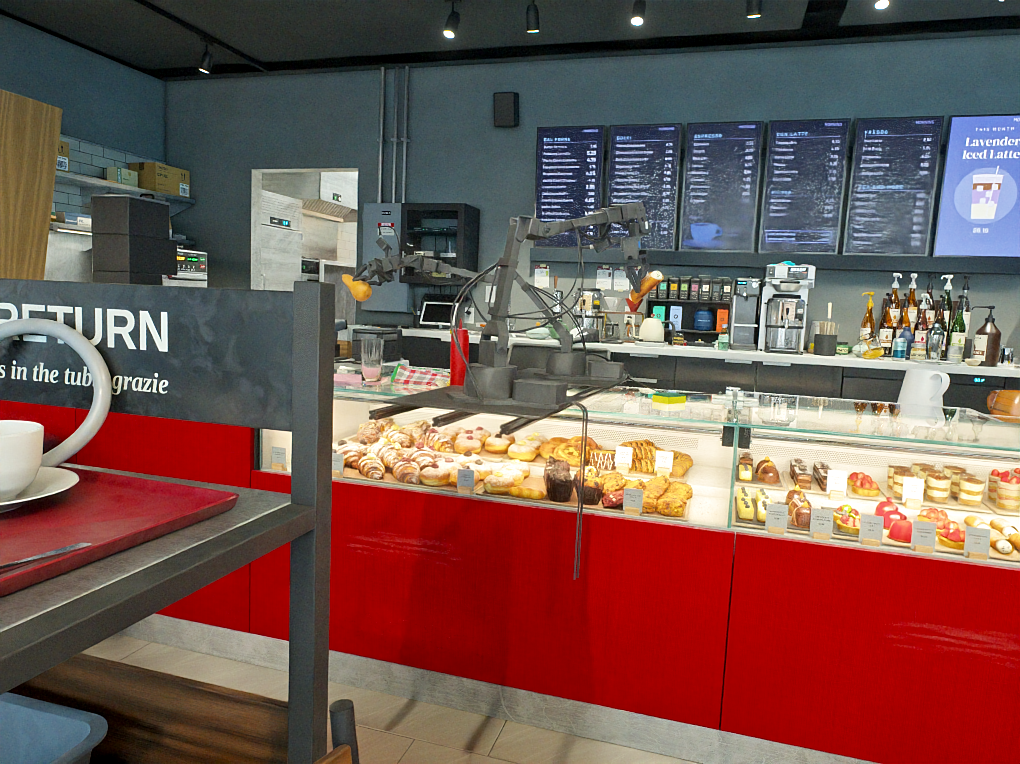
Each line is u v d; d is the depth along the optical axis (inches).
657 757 71.41
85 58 196.75
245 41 184.88
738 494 77.63
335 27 172.37
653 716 71.64
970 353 159.05
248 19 169.78
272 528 24.65
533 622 74.49
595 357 107.04
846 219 168.04
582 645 73.14
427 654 78.48
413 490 77.81
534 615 74.39
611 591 71.74
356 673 81.56
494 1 153.30
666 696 71.05
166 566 20.79
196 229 226.06
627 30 166.02
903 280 169.25
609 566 71.57
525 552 74.06
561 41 174.84
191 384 28.76
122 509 25.38
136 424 87.41
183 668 84.03
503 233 196.84
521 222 66.27
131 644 89.12
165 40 186.85
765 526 68.93
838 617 65.66
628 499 72.56
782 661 67.47
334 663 82.31
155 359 29.18
